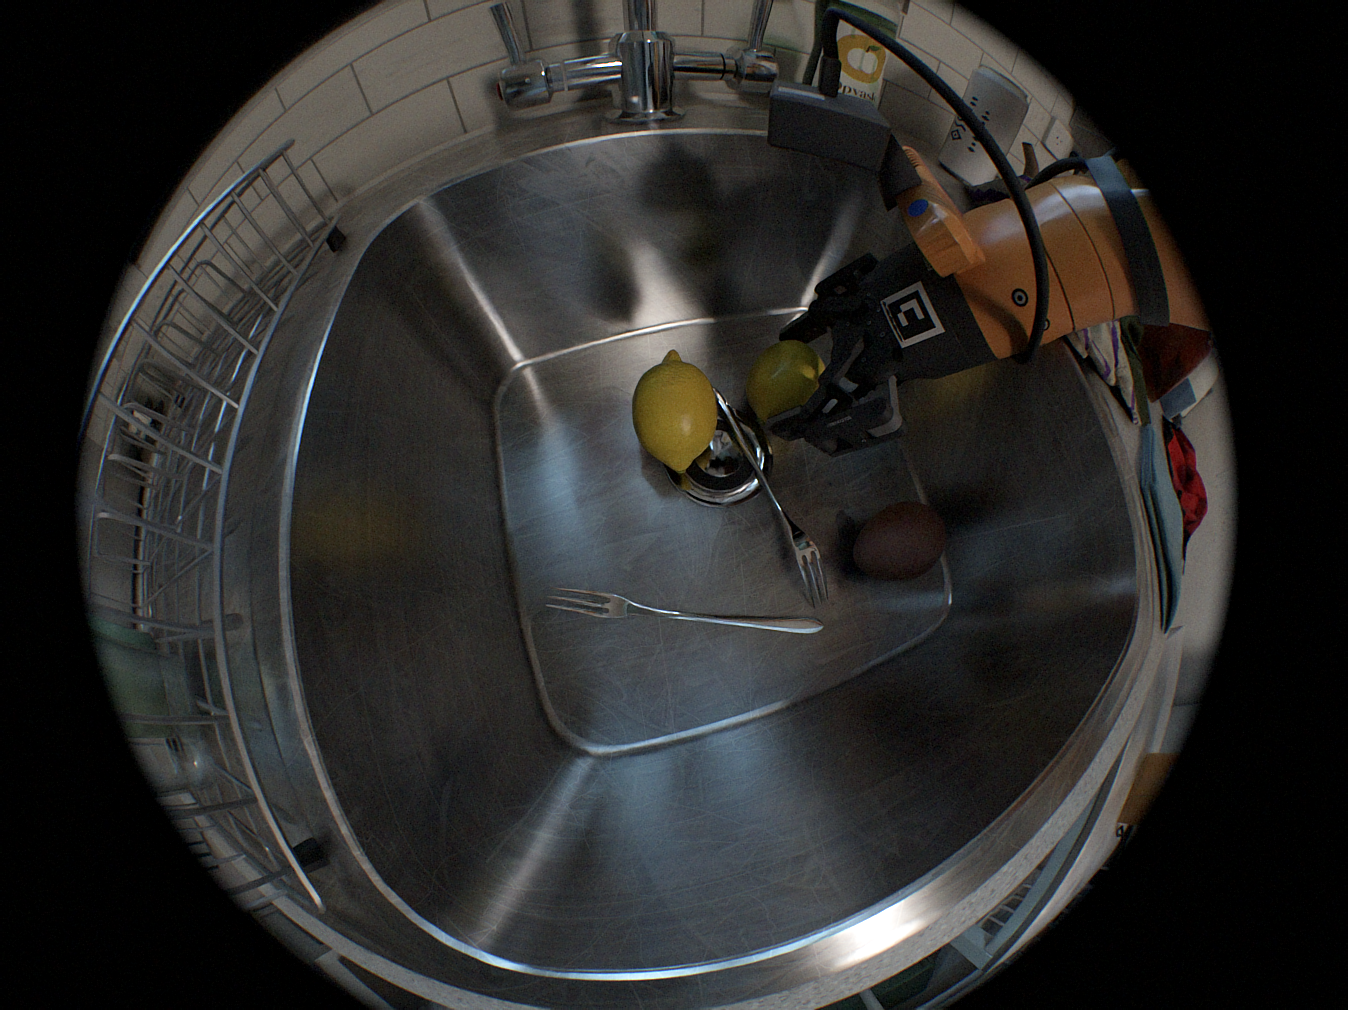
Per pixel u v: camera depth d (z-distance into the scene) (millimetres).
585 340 308
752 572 253
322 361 100
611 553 259
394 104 102
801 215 215
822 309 205
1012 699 98
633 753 212
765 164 170
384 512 134
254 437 94
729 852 94
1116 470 77
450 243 174
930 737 114
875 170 71
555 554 259
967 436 202
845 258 250
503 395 300
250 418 98
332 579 93
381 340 144
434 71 90
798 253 255
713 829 113
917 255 110
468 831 95
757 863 83
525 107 119
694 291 283
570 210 184
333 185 142
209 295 117
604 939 53
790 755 157
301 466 87
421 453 174
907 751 114
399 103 104
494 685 180
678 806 138
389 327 152
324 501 97
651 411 227
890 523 212
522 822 121
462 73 105
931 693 152
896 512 214
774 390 236
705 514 265
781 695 226
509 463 281
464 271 199
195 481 91
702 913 63
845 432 174
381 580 121
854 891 52
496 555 239
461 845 85
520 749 173
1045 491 138
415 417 173
